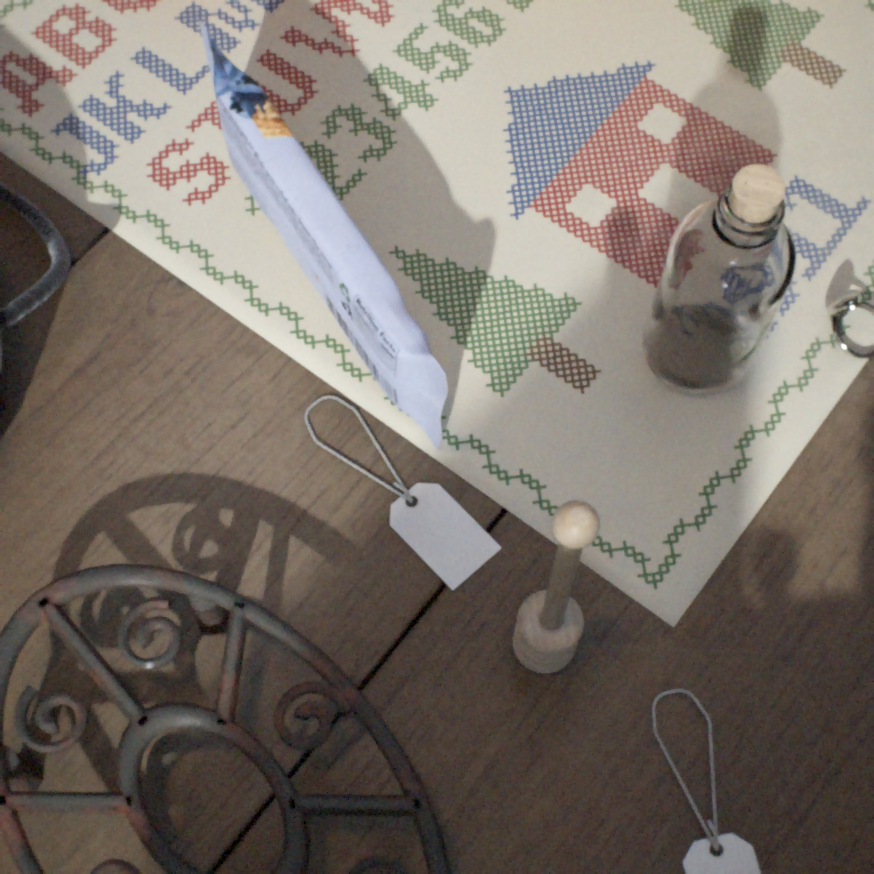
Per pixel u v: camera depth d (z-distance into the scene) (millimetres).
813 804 429
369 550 461
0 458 472
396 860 392
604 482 472
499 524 466
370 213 516
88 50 545
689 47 551
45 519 463
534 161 527
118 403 482
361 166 524
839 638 451
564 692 442
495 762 432
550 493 470
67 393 483
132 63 543
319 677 442
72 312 496
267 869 418
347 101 537
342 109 535
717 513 468
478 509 467
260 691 440
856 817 427
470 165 525
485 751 434
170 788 427
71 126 530
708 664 447
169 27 550
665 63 547
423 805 397
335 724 437
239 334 494
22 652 444
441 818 425
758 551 463
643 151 529
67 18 551
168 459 473
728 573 460
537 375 489
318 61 545
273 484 470
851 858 422
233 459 474
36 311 496
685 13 558
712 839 422
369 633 449
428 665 445
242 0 557
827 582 459
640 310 500
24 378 485
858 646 450
